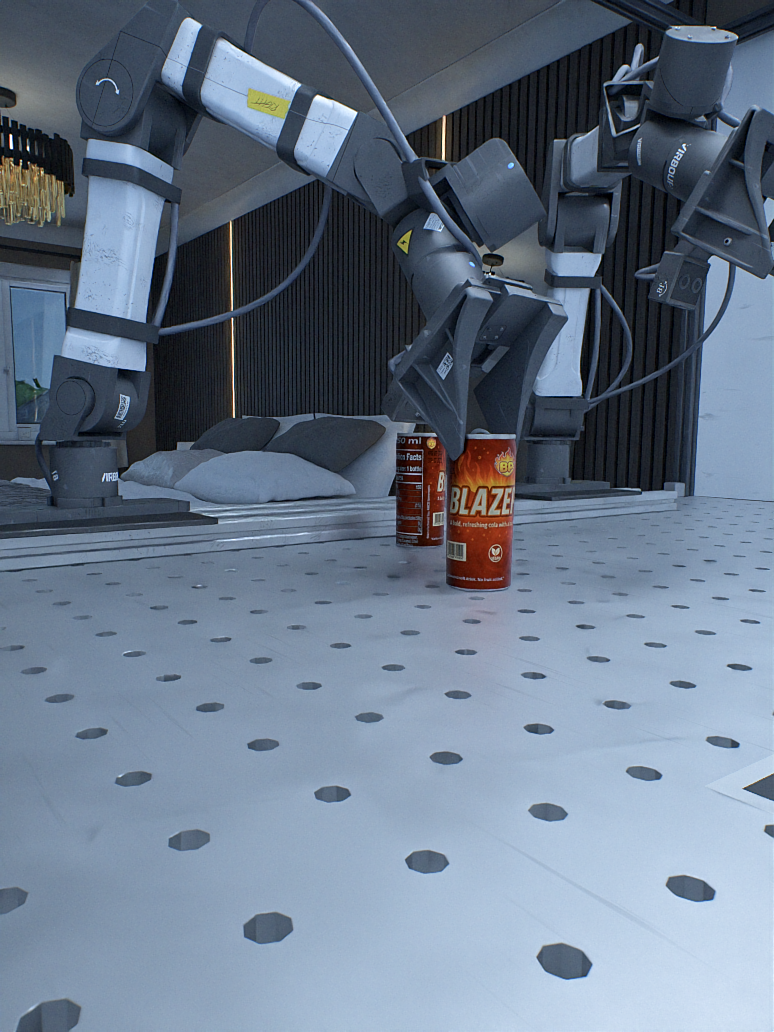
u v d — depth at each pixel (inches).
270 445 146.94
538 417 44.04
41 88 130.07
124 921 7.81
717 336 58.60
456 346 22.28
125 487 140.59
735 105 56.83
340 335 154.80
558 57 108.05
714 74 25.78
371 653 17.07
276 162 163.21
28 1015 6.65
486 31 109.79
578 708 13.81
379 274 143.16
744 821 9.92
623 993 6.89
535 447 45.42
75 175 173.81
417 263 24.78
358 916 7.89
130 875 8.60
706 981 7.06
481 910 8.01
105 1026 6.48
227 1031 6.42
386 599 22.52
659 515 45.91
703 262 27.51
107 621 19.74
